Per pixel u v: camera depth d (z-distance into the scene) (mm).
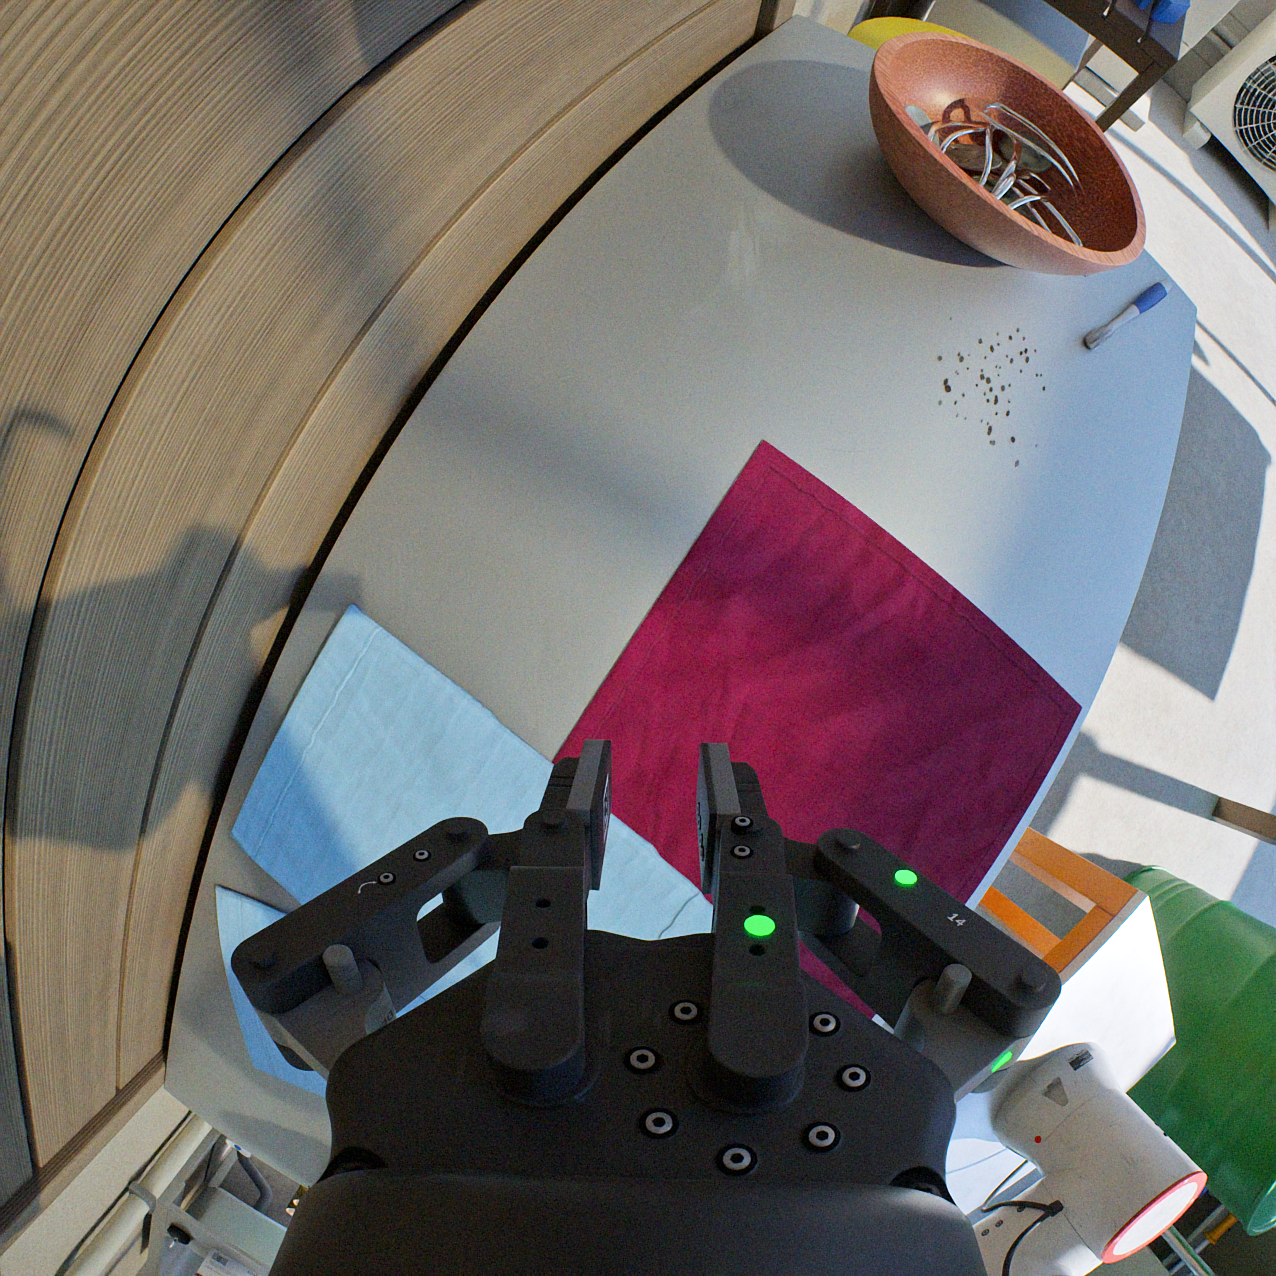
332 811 324
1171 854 1189
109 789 215
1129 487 322
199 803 323
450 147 193
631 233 308
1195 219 1049
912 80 251
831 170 305
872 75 219
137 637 202
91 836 206
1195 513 1124
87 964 218
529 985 68
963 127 277
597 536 321
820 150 304
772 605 323
